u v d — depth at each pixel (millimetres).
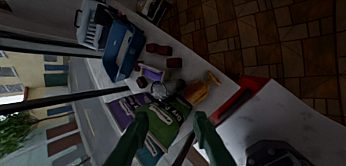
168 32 1331
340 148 210
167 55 524
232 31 903
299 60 625
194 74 453
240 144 357
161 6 1266
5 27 553
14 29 572
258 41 789
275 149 258
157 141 256
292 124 260
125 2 1271
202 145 86
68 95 521
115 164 52
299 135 248
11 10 635
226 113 710
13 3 625
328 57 533
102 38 791
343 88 513
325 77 545
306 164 211
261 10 745
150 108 323
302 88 622
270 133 298
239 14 852
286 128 270
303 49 603
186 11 1159
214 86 406
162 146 248
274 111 292
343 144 208
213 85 408
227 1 896
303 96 620
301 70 621
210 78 347
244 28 842
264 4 723
